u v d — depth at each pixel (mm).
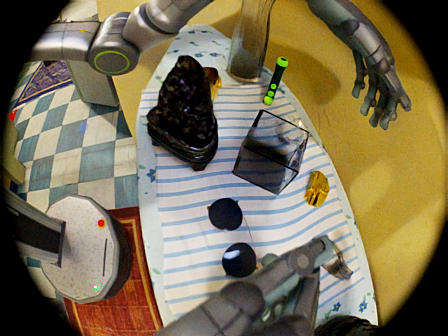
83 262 695
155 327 793
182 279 235
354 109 363
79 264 684
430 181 197
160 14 222
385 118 217
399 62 213
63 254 682
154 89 392
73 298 585
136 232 1056
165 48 661
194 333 63
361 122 351
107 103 1438
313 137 380
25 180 1035
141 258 988
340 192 329
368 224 357
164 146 295
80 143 1279
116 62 284
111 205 1108
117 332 719
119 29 247
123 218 1081
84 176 1164
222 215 273
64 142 1261
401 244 257
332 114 437
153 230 263
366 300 229
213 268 248
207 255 256
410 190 244
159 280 230
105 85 1257
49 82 1598
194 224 275
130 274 929
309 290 103
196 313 75
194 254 254
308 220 297
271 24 586
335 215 305
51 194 1048
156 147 325
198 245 261
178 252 252
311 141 374
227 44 520
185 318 73
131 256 982
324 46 393
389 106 206
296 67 531
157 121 280
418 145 219
